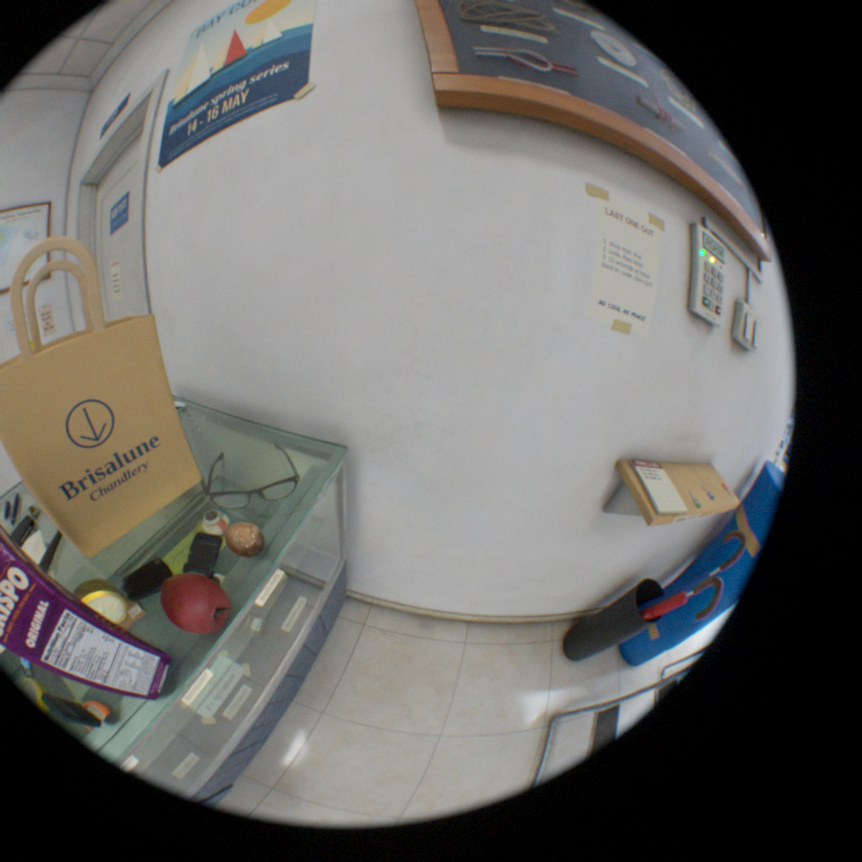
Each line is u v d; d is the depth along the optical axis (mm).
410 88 207
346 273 378
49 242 106
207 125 322
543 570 454
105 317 1009
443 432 421
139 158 402
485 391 367
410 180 285
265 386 532
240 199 384
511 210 251
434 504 491
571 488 354
